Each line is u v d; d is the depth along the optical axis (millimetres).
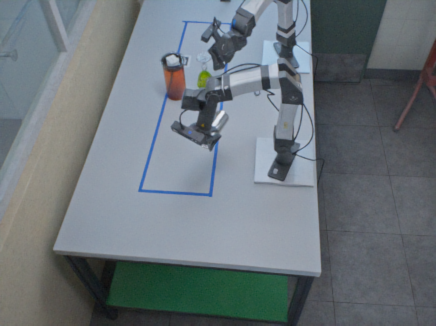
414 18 2695
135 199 1592
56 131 1635
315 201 1569
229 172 1658
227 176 1647
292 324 1889
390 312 2093
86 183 1642
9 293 1345
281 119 1457
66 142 1730
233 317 1882
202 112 1433
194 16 2290
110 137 1782
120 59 2397
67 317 1815
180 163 1691
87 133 1950
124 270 2007
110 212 1560
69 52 1805
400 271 2220
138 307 1905
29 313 1480
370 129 2816
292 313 1764
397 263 2247
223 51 1649
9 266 1341
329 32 2761
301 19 2251
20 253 1407
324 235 2354
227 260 1435
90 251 1468
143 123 1827
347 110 2926
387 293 2151
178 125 1413
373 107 2937
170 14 2305
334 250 2299
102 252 1464
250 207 1559
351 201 2484
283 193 1593
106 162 1702
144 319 2099
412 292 2151
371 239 2334
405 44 2853
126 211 1561
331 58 2919
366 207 2457
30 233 1469
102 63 2110
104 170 1678
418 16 2681
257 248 1460
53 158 1620
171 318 2099
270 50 2085
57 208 1674
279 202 1570
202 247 1466
